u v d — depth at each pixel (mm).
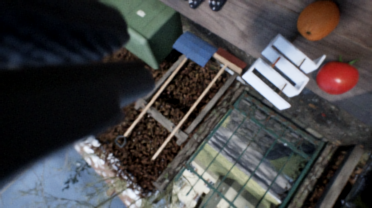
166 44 2123
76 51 54
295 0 331
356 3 277
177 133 1933
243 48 527
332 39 341
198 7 518
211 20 525
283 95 1921
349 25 305
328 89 346
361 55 329
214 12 492
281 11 365
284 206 1900
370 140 1596
